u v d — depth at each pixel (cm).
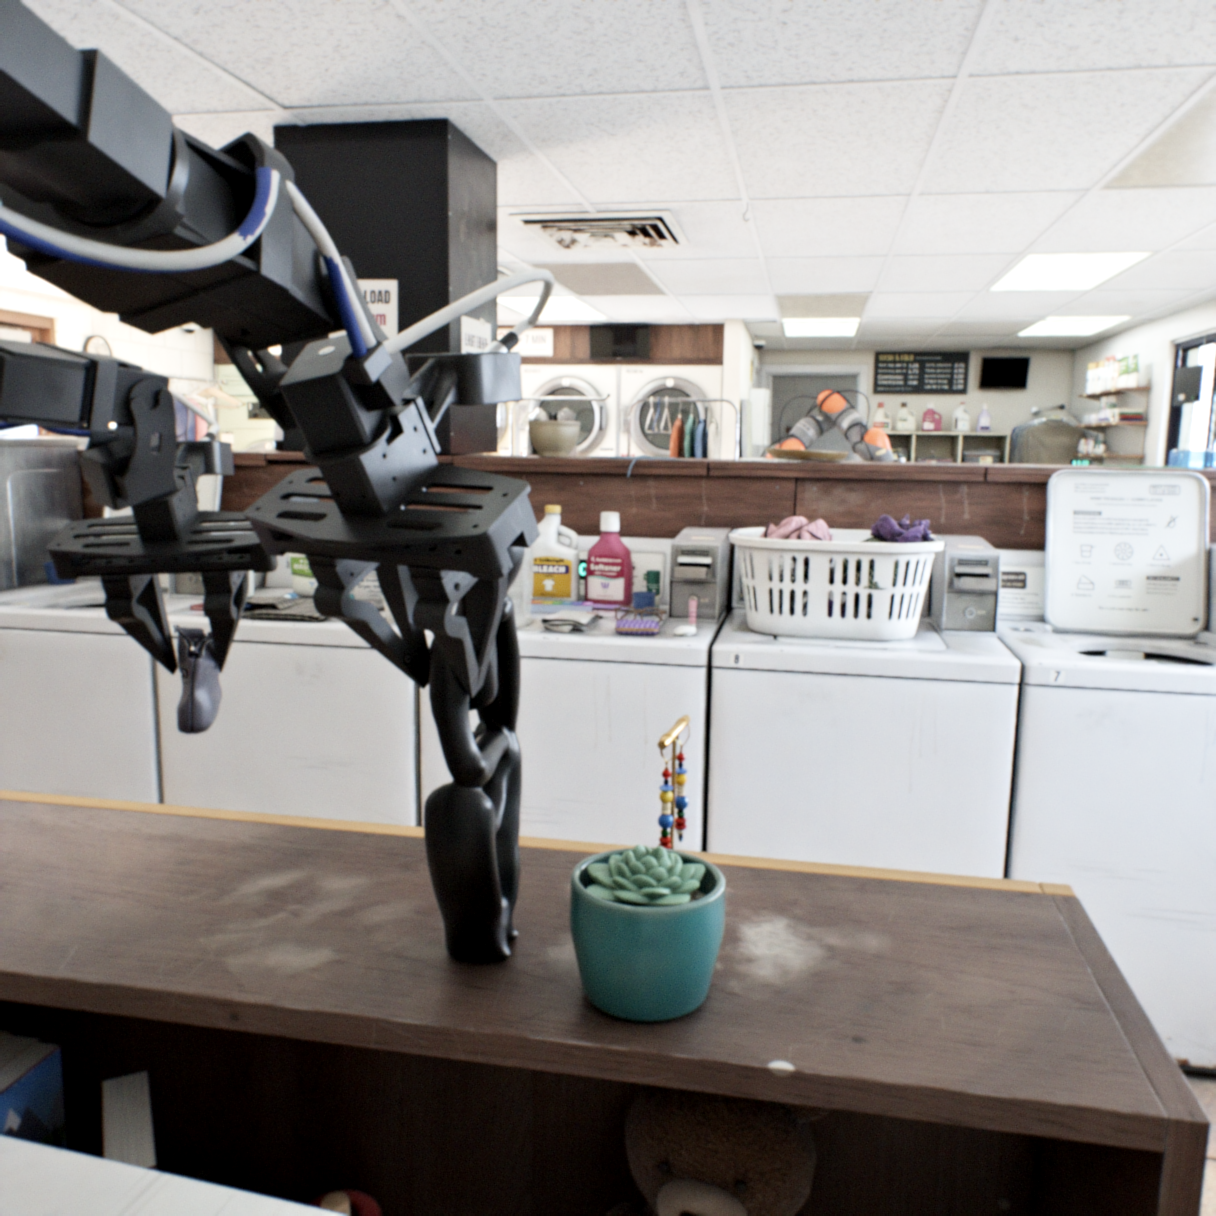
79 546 69.6
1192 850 214.9
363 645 243.3
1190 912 216.8
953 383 946.5
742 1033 51.9
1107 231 427.0
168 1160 83.4
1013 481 270.6
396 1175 79.5
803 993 55.7
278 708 250.1
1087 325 752.8
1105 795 216.5
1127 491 260.3
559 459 292.6
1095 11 213.5
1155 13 213.9
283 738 251.1
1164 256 481.3
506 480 46.0
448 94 271.9
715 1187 59.8
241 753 253.9
